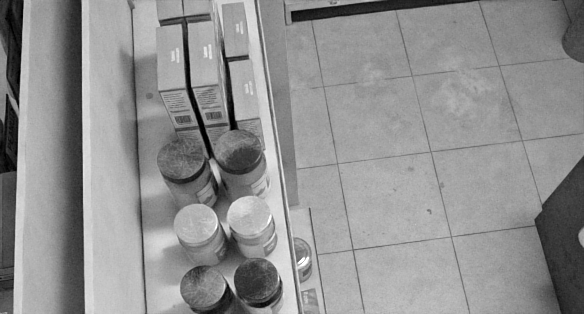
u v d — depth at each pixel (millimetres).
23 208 726
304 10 2506
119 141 896
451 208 2271
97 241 728
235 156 850
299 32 2554
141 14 1095
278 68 1377
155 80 1046
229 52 940
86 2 829
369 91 2449
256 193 920
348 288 2176
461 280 2178
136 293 875
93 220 723
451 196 2287
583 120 2387
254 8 1094
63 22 963
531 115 2398
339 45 2528
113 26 952
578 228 1911
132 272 869
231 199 956
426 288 2170
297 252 1918
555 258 2113
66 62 954
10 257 797
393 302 2156
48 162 823
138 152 1001
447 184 2304
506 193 2287
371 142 2371
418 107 2420
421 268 2195
